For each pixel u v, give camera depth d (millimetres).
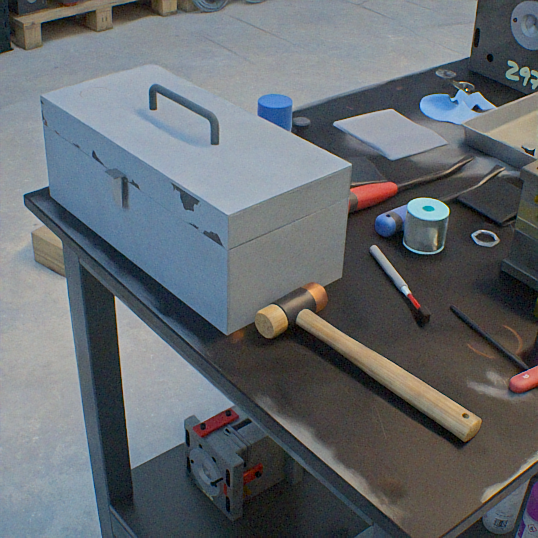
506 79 1782
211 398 2257
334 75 4143
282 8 5008
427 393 953
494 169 1413
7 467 2020
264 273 1062
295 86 4008
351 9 5046
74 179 1246
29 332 2452
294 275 1104
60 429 2138
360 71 4202
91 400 1525
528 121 1636
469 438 923
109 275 1168
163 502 1680
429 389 958
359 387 996
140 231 1143
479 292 1160
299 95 3921
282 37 4575
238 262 1020
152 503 1677
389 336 1076
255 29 4671
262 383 997
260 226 1018
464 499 858
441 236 1223
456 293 1156
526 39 1695
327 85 4033
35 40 4353
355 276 1182
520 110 1634
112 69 4130
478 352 1054
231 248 1003
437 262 1217
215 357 1032
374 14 4985
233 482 1584
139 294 1130
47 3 4536
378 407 969
